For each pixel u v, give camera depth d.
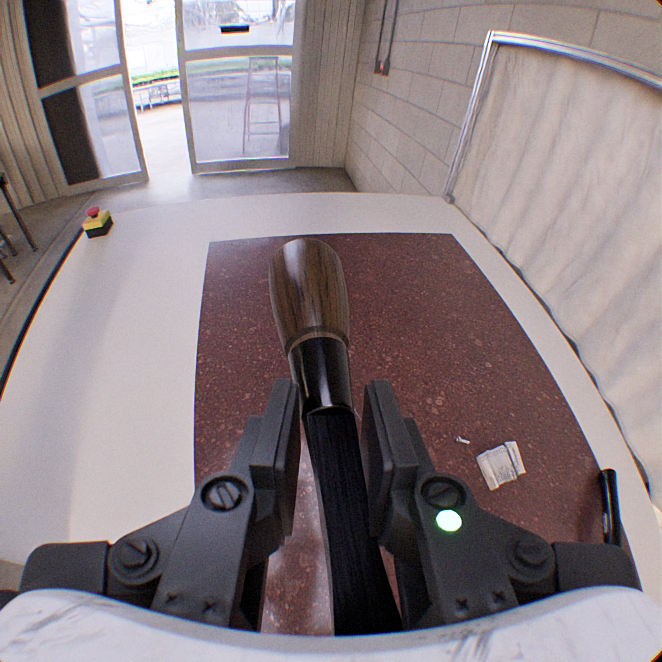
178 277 0.620
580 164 0.485
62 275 0.601
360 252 0.726
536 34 0.543
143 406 0.423
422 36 1.159
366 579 0.059
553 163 0.555
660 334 0.358
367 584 0.058
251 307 0.577
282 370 0.493
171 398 0.439
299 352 0.107
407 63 1.395
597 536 0.309
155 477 0.356
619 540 0.256
